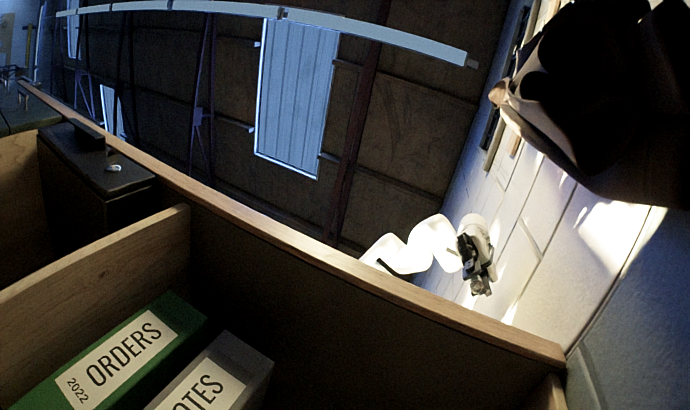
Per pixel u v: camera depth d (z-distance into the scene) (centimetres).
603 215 32.4
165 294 34.8
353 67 273.3
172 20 341.5
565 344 31.2
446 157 289.6
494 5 210.3
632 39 17.7
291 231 39.9
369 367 38.3
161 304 33.2
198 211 41.2
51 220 48.8
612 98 21.9
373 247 94.8
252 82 338.2
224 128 387.0
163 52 372.4
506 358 30.9
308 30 294.0
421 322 33.4
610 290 26.4
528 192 67.5
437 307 33.5
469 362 32.8
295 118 348.3
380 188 334.8
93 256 26.4
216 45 333.8
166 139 449.9
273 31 306.6
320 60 304.7
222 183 428.4
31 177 47.8
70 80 535.4
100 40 423.2
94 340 28.1
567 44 32.4
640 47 17.1
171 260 40.5
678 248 16.5
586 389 23.0
